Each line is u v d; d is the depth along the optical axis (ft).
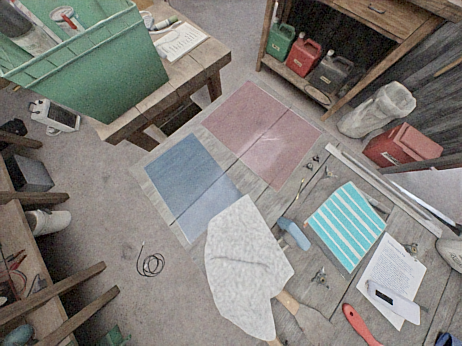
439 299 0.857
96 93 0.942
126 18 0.798
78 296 2.850
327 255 0.929
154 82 1.216
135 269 3.015
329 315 0.835
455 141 3.124
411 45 2.037
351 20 3.104
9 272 2.173
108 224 3.299
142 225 3.298
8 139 3.335
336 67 3.379
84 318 2.184
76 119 4.112
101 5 1.254
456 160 2.044
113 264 3.041
